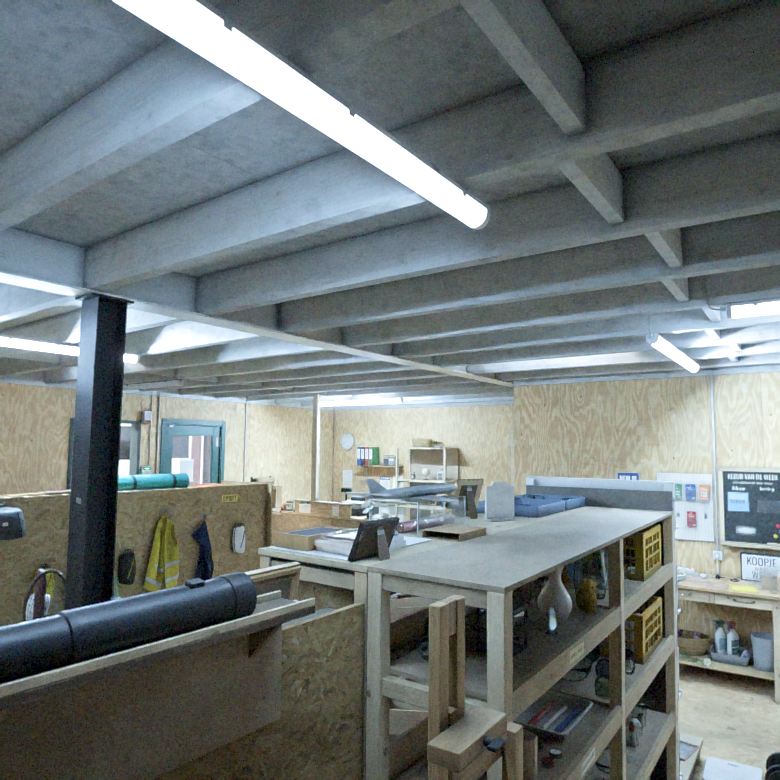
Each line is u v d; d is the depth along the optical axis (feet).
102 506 8.581
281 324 11.552
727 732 12.051
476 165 4.762
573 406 18.669
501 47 3.342
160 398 25.519
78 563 8.169
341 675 4.813
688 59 3.861
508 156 4.598
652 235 6.295
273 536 27.201
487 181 4.861
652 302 9.378
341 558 5.416
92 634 2.849
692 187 5.578
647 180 5.831
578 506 10.299
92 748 3.097
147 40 4.098
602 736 6.186
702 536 16.146
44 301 9.176
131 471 24.595
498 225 6.772
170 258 7.203
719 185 5.440
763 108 3.713
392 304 9.999
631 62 4.086
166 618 3.178
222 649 3.822
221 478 27.900
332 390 23.538
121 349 8.754
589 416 18.345
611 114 4.142
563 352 14.150
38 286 8.058
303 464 32.472
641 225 5.832
